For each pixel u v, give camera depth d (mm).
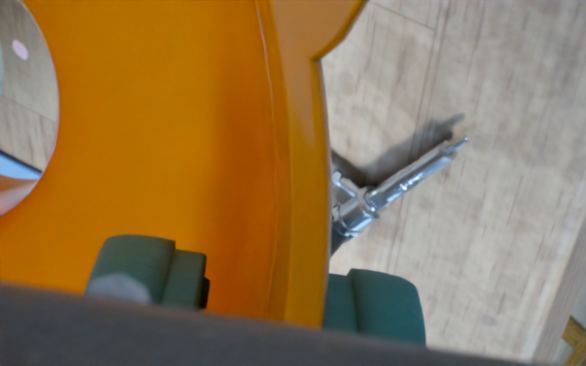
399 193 268
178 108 151
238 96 137
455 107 253
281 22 100
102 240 165
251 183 136
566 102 237
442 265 286
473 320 293
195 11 142
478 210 268
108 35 159
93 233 166
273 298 113
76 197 169
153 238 125
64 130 172
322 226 103
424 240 284
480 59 241
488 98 246
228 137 141
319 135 101
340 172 279
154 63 153
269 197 128
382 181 279
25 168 354
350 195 278
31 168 353
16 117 342
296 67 100
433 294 295
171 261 121
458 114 253
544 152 248
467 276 284
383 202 273
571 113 238
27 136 345
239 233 139
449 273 287
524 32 231
